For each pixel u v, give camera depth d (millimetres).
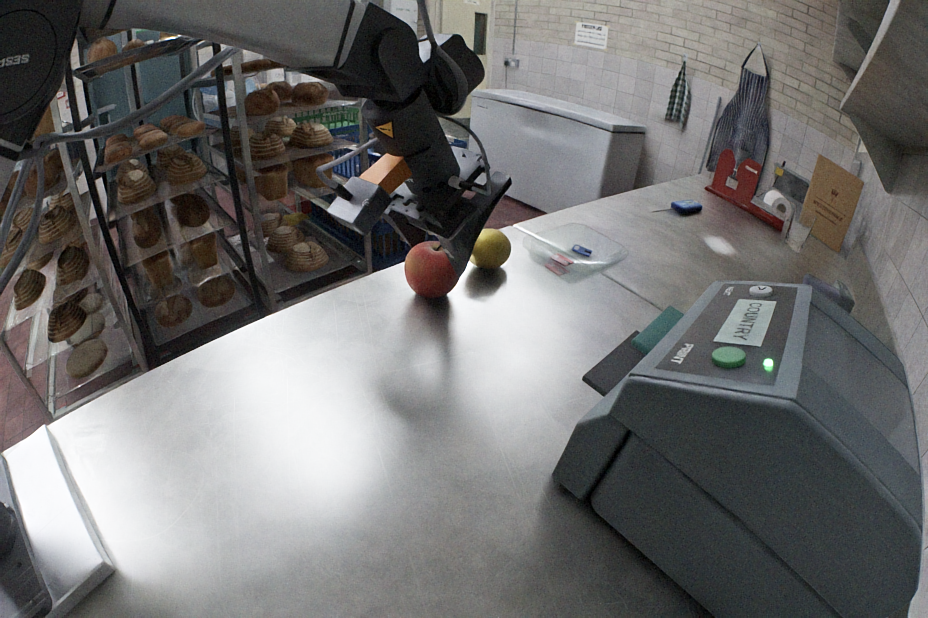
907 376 257
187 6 142
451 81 305
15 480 251
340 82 279
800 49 1151
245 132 1205
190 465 311
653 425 209
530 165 2800
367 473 317
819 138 1388
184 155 1287
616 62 2350
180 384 380
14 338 1833
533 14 2617
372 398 374
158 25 147
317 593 243
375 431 347
